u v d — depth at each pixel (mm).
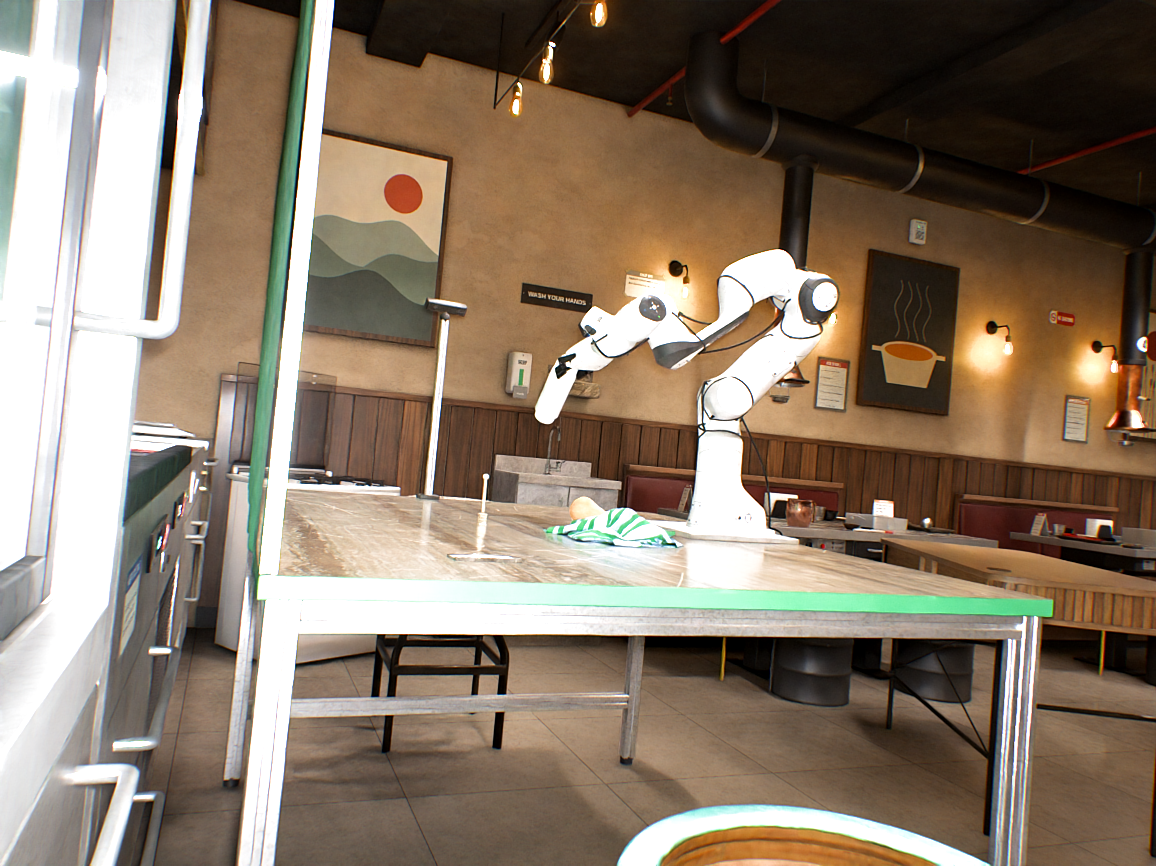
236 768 2312
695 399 5070
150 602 1378
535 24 4057
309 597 989
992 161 5238
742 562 1551
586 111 4795
